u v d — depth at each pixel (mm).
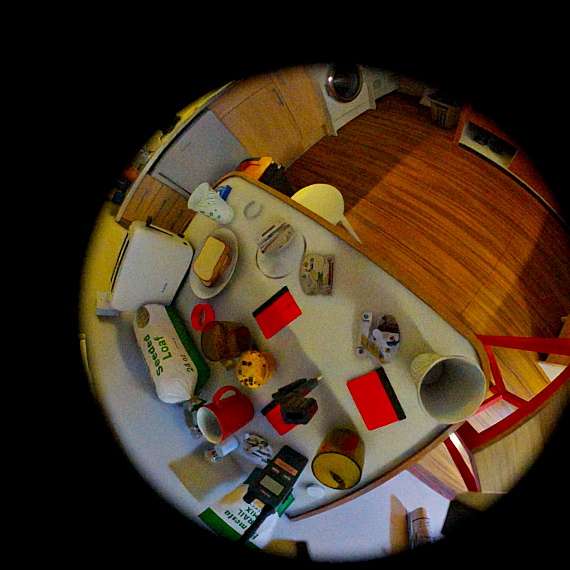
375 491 529
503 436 194
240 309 366
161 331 325
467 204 899
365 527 344
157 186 666
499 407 743
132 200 586
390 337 272
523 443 174
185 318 424
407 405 258
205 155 737
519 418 202
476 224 877
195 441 312
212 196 322
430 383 247
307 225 341
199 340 398
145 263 306
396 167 1053
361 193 1105
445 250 925
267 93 641
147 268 317
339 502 256
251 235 380
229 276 363
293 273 337
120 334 328
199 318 401
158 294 381
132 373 298
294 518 275
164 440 253
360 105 1090
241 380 274
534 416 177
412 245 982
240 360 286
